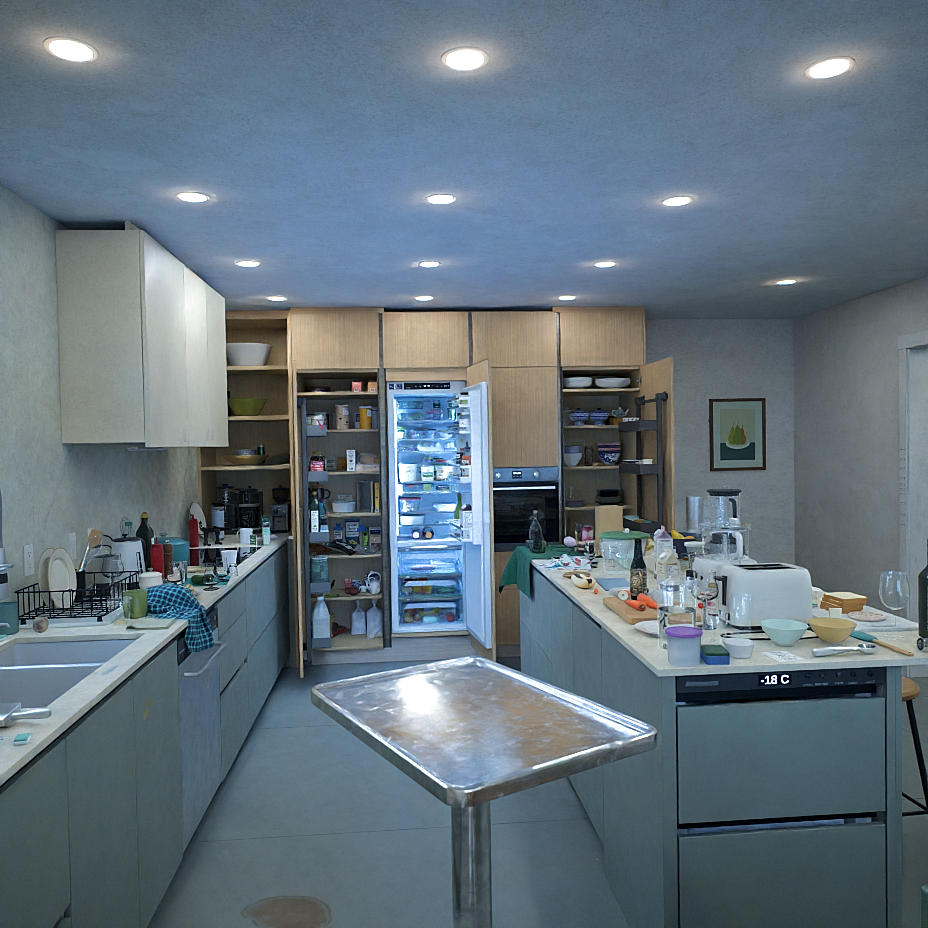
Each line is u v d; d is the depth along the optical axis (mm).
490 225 3411
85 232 3218
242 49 1866
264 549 4650
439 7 1702
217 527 4929
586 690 2936
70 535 3288
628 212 3255
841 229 3583
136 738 2253
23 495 2897
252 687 3998
